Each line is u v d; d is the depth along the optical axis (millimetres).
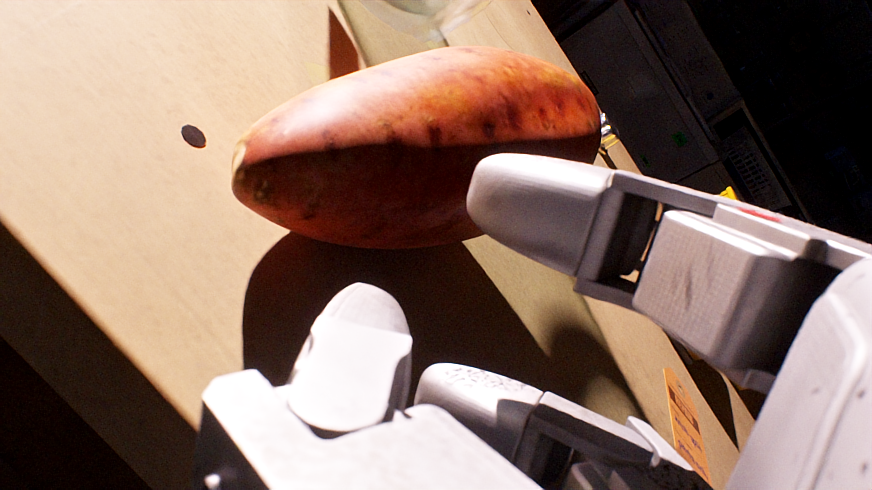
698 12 4446
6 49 148
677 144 2036
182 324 151
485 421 128
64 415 448
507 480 55
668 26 2395
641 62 1951
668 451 123
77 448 446
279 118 162
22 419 430
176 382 143
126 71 176
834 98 4426
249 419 55
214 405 55
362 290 99
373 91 175
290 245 197
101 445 458
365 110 168
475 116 191
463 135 186
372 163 165
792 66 4410
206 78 203
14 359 439
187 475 150
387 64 195
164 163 171
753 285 82
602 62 1988
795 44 4264
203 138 188
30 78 150
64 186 144
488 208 122
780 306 84
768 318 84
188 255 163
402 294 236
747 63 4497
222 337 159
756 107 4616
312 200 162
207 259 167
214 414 55
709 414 527
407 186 173
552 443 133
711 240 89
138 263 150
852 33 4197
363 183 165
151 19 195
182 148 179
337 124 162
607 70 1995
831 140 4575
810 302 86
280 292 184
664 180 2108
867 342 50
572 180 111
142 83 179
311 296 194
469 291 281
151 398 139
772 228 85
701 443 464
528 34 680
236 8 237
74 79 160
